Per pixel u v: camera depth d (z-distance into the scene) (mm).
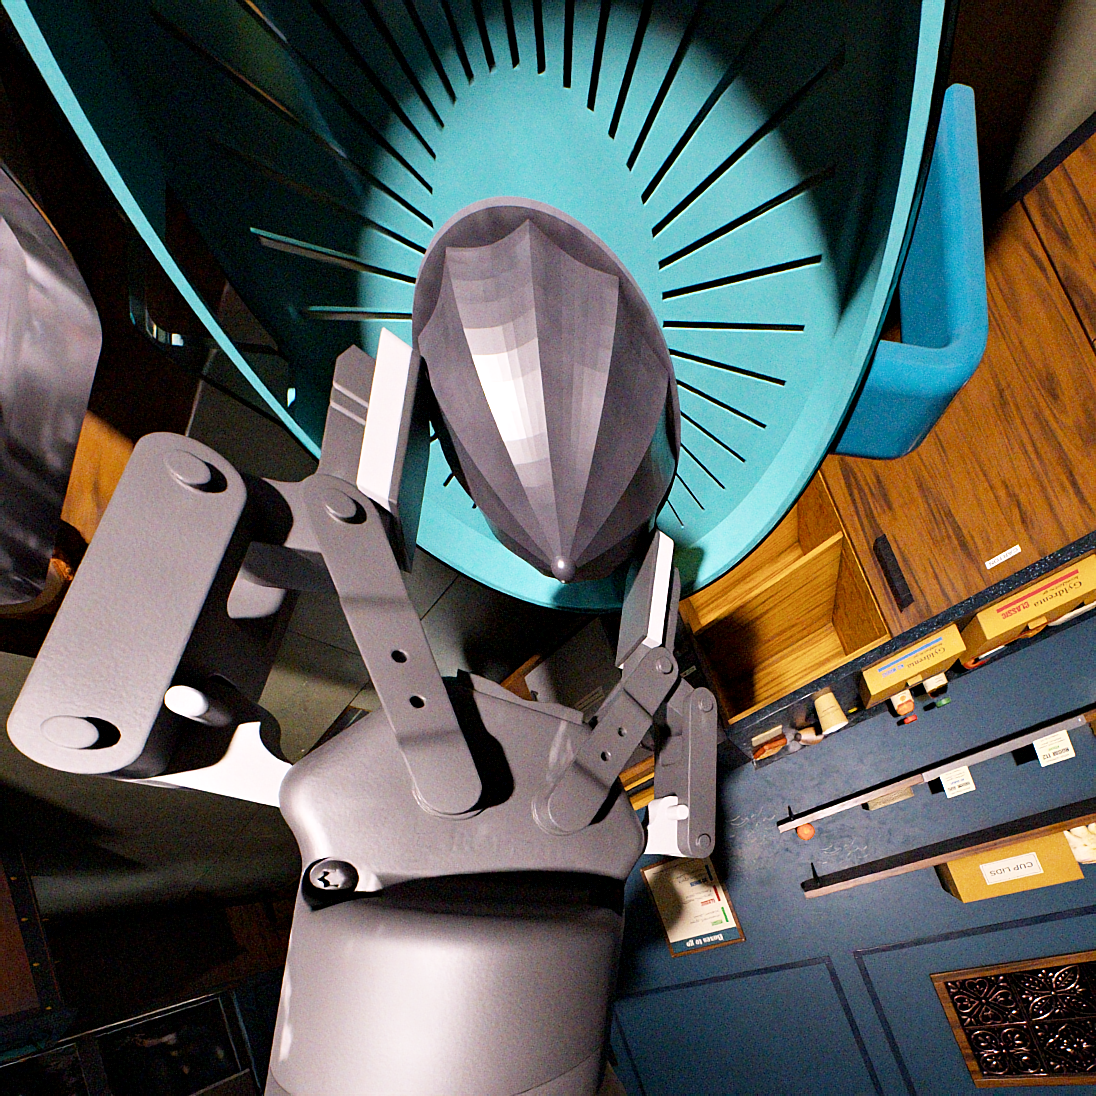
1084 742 1136
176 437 55
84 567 51
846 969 1517
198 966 2991
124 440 264
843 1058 1562
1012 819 1232
